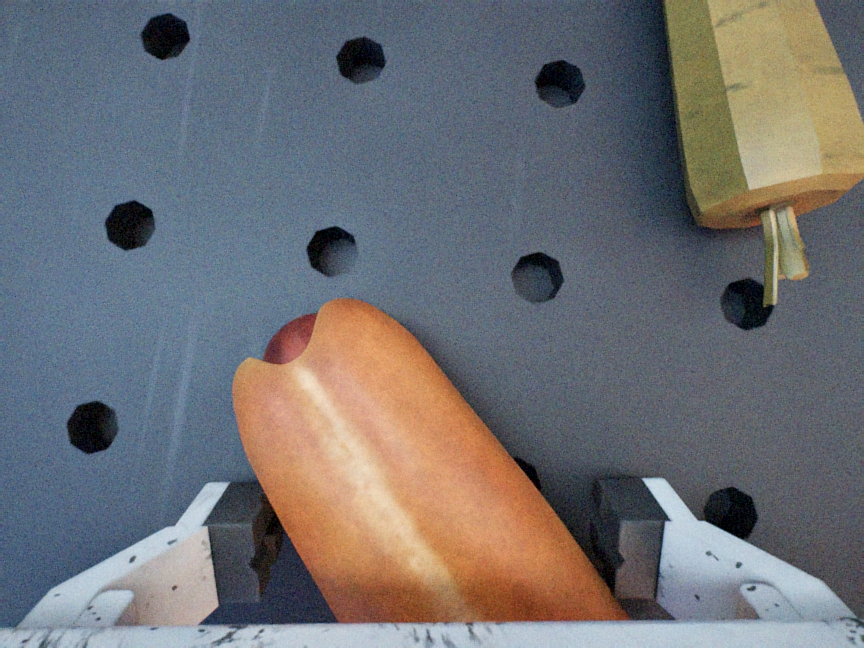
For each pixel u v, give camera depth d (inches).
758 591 3.14
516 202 5.12
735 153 4.04
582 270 5.05
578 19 5.28
